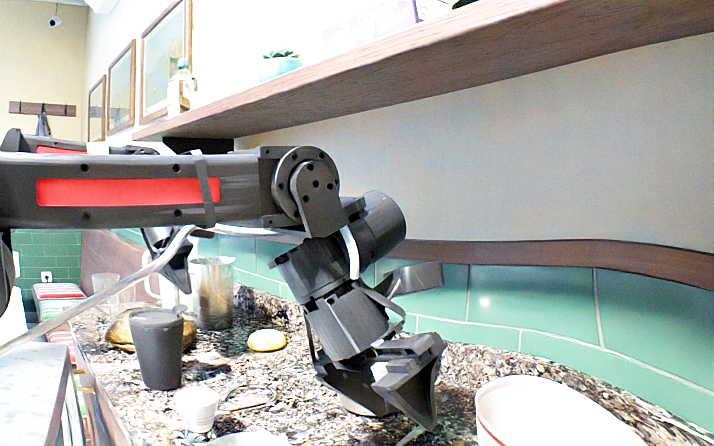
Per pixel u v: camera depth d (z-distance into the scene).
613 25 0.272
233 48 1.197
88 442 0.920
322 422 0.435
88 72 3.311
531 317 0.419
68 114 3.403
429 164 0.621
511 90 0.502
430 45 0.357
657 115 0.323
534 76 0.469
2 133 3.093
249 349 0.739
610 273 0.346
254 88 0.607
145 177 0.266
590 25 0.277
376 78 0.483
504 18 0.287
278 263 0.323
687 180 0.303
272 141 1.002
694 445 0.288
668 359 0.309
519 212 0.472
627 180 0.342
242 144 1.121
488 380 0.429
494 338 0.461
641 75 0.336
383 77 0.478
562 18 0.268
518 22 0.288
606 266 0.345
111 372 0.599
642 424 0.307
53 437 0.416
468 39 0.337
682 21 0.260
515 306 0.445
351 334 0.289
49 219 0.234
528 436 0.322
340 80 0.489
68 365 0.666
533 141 0.466
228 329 0.865
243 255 1.080
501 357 0.422
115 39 2.514
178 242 0.329
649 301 0.318
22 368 0.551
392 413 0.429
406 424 0.395
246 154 0.323
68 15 3.545
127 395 0.517
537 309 0.414
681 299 0.303
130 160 0.265
